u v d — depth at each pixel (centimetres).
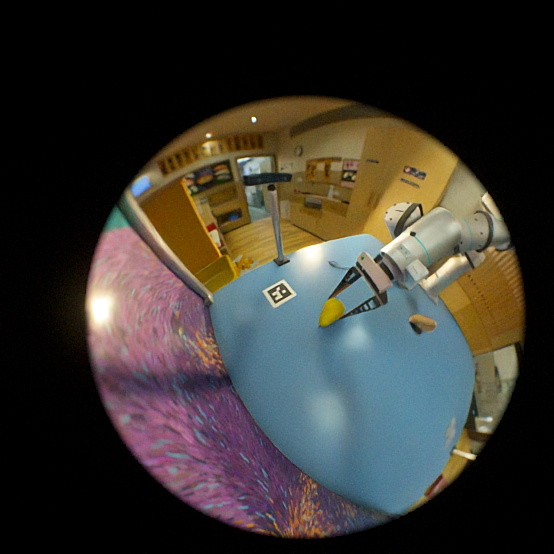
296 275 41.8
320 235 187.0
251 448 11.6
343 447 16.9
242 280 40.3
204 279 56.0
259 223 256.0
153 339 7.6
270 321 33.0
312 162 92.9
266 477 6.9
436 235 8.1
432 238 8.9
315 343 30.6
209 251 48.6
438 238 8.1
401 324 34.3
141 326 5.8
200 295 30.7
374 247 59.7
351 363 28.3
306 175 126.7
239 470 5.5
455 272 23.6
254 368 26.7
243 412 19.2
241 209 203.9
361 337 31.7
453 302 72.9
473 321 46.7
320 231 179.6
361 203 85.2
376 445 15.9
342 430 19.6
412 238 11.7
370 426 19.5
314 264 45.4
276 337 30.9
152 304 9.0
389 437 16.6
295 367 27.5
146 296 7.6
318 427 20.3
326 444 17.7
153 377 5.2
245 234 219.4
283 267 43.9
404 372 26.3
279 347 29.7
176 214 18.4
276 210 24.6
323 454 16.1
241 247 187.1
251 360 27.6
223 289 38.2
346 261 48.0
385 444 15.5
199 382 13.7
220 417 12.4
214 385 17.2
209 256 51.0
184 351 14.1
